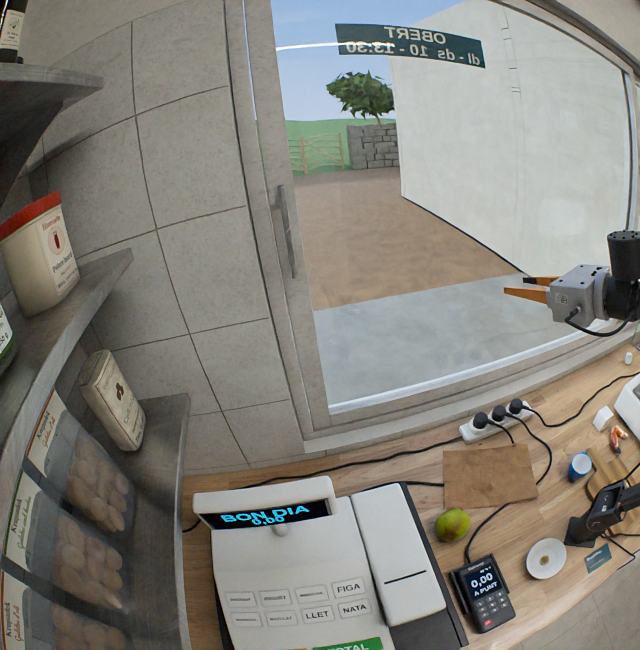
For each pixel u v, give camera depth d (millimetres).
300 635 331
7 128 175
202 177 450
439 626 340
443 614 361
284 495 402
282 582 401
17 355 208
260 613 358
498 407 796
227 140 428
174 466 433
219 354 617
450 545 567
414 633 339
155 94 355
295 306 650
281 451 795
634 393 636
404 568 400
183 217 475
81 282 335
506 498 627
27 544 135
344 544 452
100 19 224
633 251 260
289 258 556
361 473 771
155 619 215
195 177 447
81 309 271
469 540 566
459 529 541
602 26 293
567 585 370
